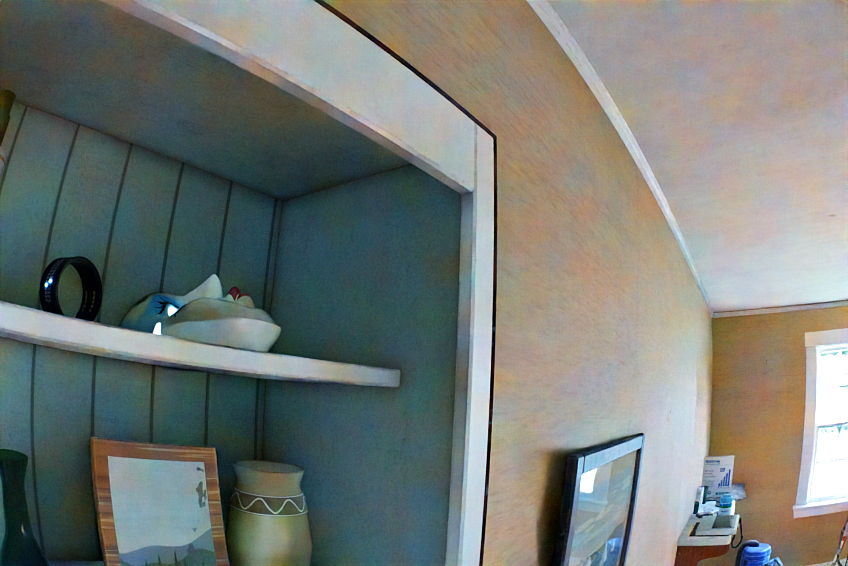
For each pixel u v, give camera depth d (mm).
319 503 653
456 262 597
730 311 3827
